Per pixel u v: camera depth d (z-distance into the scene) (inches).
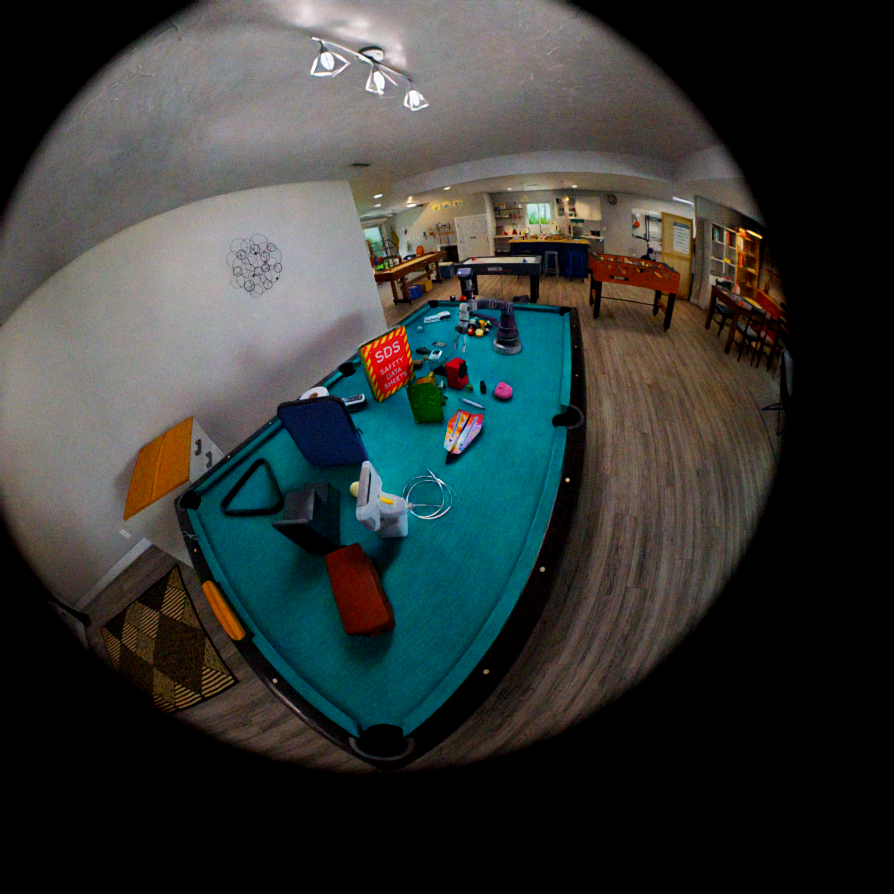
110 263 35.52
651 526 23.87
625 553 23.57
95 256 30.71
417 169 100.36
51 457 20.69
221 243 62.48
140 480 36.74
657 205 108.30
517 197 224.53
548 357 44.80
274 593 18.88
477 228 247.92
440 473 30.35
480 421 33.60
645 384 57.02
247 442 42.88
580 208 175.78
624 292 124.99
